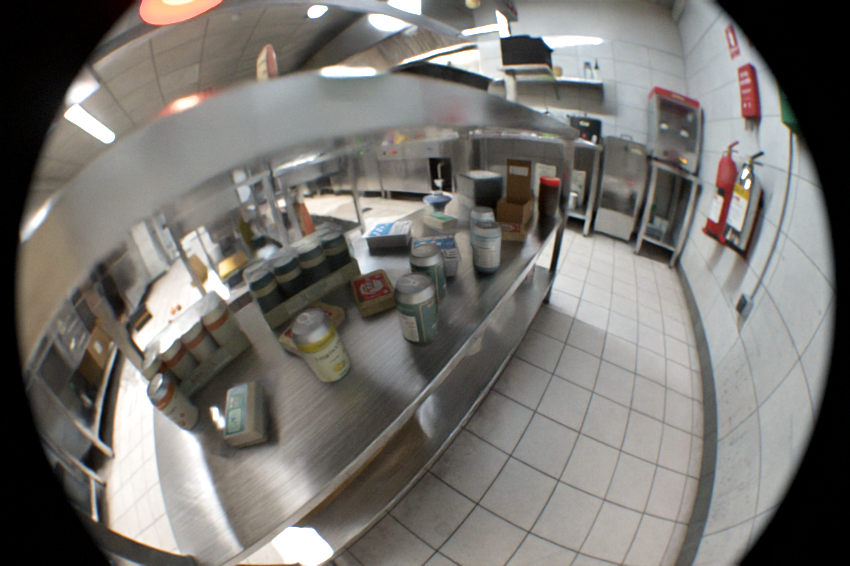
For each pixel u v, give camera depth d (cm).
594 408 71.8
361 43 158.0
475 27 158.6
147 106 84.6
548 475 57.3
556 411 75.3
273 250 176.5
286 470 23.6
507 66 55.9
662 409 59.7
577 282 135.0
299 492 21.2
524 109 25.2
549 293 118.4
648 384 71.2
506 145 241.9
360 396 33.5
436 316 37.9
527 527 44.8
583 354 93.0
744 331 33.9
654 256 151.6
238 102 5.7
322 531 36.2
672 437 48.5
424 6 107.6
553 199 79.0
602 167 182.3
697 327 79.2
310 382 35.9
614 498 42.4
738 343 36.7
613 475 49.1
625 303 113.4
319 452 26.2
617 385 76.3
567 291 129.2
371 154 326.9
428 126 14.7
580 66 129.4
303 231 159.1
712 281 69.7
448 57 205.3
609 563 24.0
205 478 19.3
